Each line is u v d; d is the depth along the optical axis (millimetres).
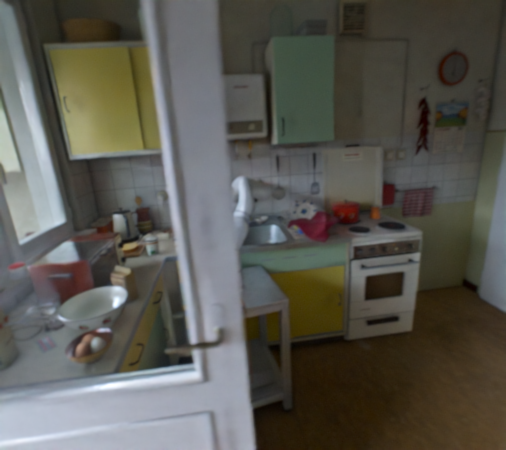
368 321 1998
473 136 2376
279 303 1394
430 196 2398
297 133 1894
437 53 2165
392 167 2361
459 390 1651
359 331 2031
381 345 2046
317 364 1915
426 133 2228
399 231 1909
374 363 1889
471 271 2655
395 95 2210
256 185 1426
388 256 1895
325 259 1865
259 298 1425
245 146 2175
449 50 2170
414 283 1976
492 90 2290
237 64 2019
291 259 1836
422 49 2144
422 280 2690
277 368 1726
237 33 1968
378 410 1564
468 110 2312
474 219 2570
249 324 1931
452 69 2185
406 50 2132
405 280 1961
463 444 1368
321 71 1811
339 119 2207
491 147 2344
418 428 1455
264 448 1408
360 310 1979
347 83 2144
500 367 1790
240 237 1353
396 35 2096
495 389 1643
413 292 1995
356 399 1638
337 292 1967
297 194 2323
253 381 1567
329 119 1896
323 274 1917
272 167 2241
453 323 2223
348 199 2312
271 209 2329
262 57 2027
